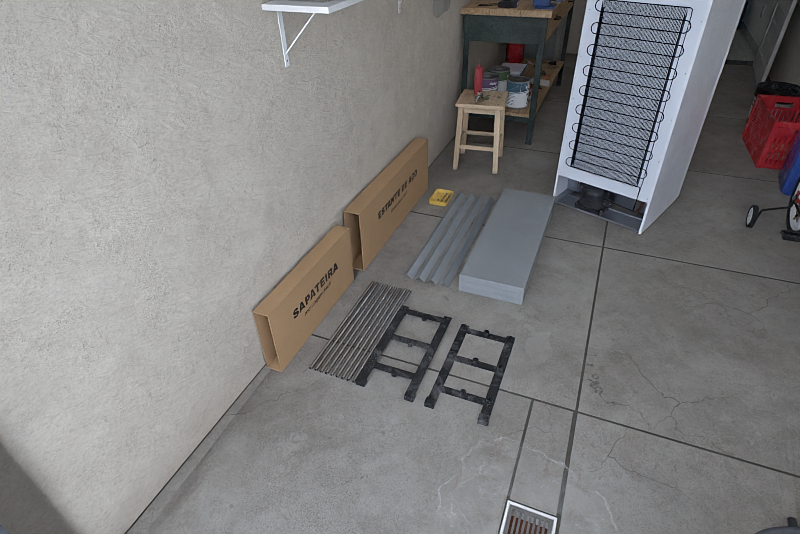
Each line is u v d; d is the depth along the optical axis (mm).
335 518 1521
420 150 2925
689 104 2395
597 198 2813
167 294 1460
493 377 1940
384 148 2692
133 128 1239
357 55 2206
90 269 1211
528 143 3718
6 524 1151
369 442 1729
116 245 1265
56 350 1174
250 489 1604
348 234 2298
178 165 1396
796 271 2422
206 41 1397
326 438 1747
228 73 1501
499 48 4675
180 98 1354
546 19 3217
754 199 2983
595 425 1759
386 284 2404
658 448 1681
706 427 1741
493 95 3258
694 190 3091
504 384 1916
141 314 1386
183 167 1415
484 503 1546
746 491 1554
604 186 2729
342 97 2161
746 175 3230
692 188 3112
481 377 1947
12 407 1106
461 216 2902
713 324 2147
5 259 1027
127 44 1178
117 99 1183
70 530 1319
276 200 1867
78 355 1230
